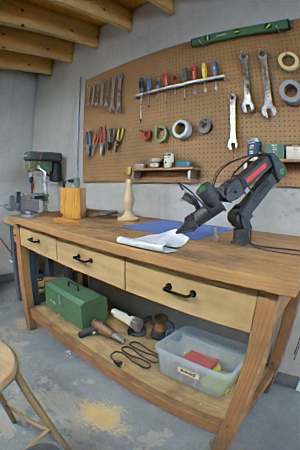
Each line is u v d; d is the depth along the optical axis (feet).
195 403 3.051
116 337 4.791
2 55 6.745
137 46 5.499
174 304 2.863
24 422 2.979
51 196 8.644
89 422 3.235
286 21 2.976
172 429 3.102
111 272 3.559
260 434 2.712
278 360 3.538
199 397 3.178
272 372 3.550
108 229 4.166
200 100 4.531
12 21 4.495
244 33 3.539
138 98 5.485
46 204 7.588
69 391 3.996
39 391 3.858
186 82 4.534
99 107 6.477
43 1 4.667
